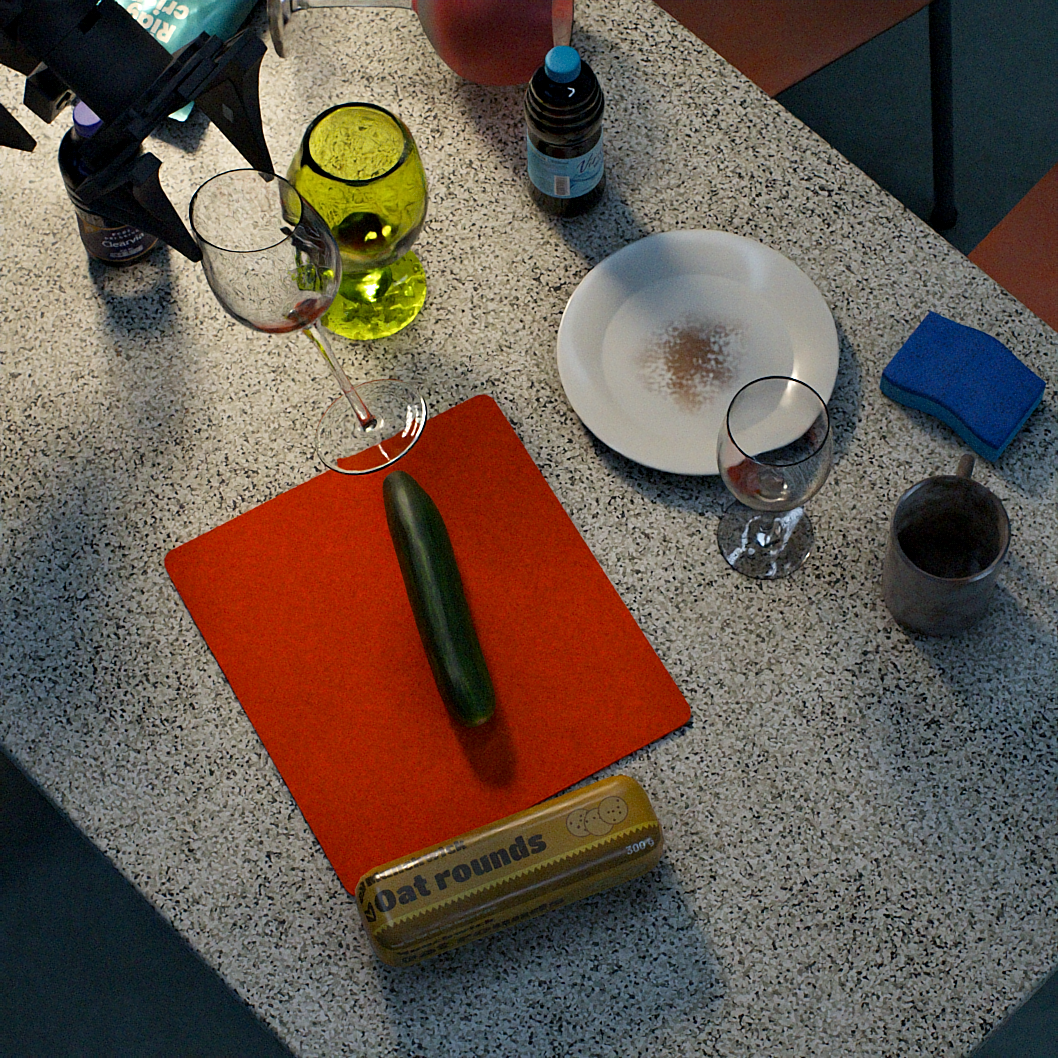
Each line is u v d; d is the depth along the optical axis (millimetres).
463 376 1988
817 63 2442
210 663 1895
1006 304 2005
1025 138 2947
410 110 2088
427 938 1751
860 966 1792
